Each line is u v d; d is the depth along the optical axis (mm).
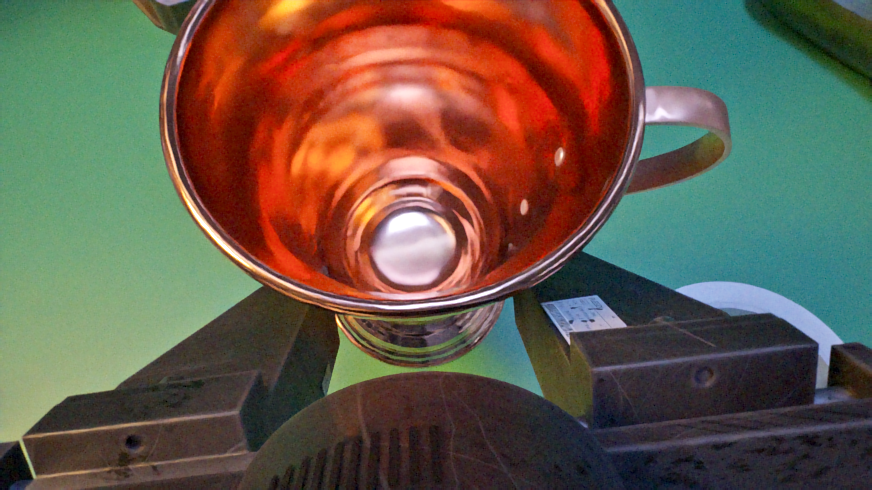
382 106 171
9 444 99
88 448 90
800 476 80
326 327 160
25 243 325
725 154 119
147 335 299
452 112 172
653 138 342
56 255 321
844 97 350
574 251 97
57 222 330
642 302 122
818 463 80
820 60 363
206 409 90
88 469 91
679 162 132
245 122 131
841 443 79
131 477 88
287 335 128
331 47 145
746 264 305
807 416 80
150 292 309
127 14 400
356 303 94
